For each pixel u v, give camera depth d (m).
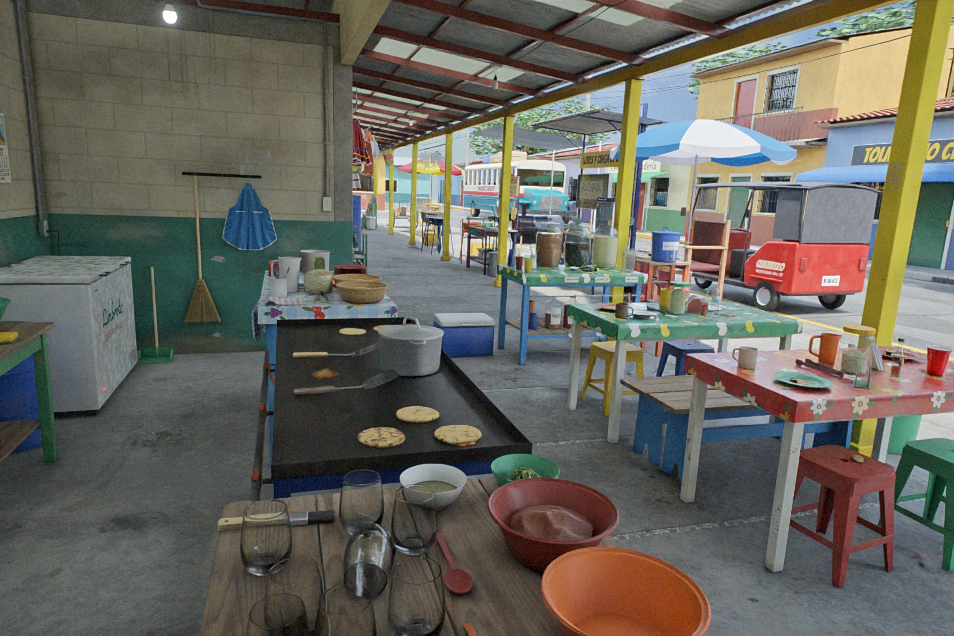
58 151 4.872
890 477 2.557
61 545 2.578
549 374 5.265
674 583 0.912
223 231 5.286
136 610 2.210
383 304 3.347
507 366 5.452
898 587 2.534
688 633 0.840
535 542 0.999
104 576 2.389
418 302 8.322
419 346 2.058
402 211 23.214
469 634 0.885
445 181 12.977
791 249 8.252
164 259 5.235
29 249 4.563
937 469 2.723
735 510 3.091
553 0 4.992
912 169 3.431
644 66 5.880
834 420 2.532
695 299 4.181
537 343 6.332
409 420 1.678
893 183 3.493
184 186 5.168
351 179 5.537
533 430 4.010
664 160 8.886
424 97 10.107
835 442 3.634
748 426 3.472
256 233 5.338
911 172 3.434
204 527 2.744
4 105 4.223
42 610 2.196
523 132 10.963
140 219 5.125
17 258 4.356
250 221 5.327
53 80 4.774
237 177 5.269
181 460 3.383
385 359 2.096
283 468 1.340
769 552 2.605
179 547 2.591
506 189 9.635
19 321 3.567
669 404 3.243
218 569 1.018
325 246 5.588
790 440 2.482
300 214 5.472
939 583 2.576
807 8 4.218
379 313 3.304
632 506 3.084
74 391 3.876
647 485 3.315
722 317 4.050
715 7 4.593
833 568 2.526
